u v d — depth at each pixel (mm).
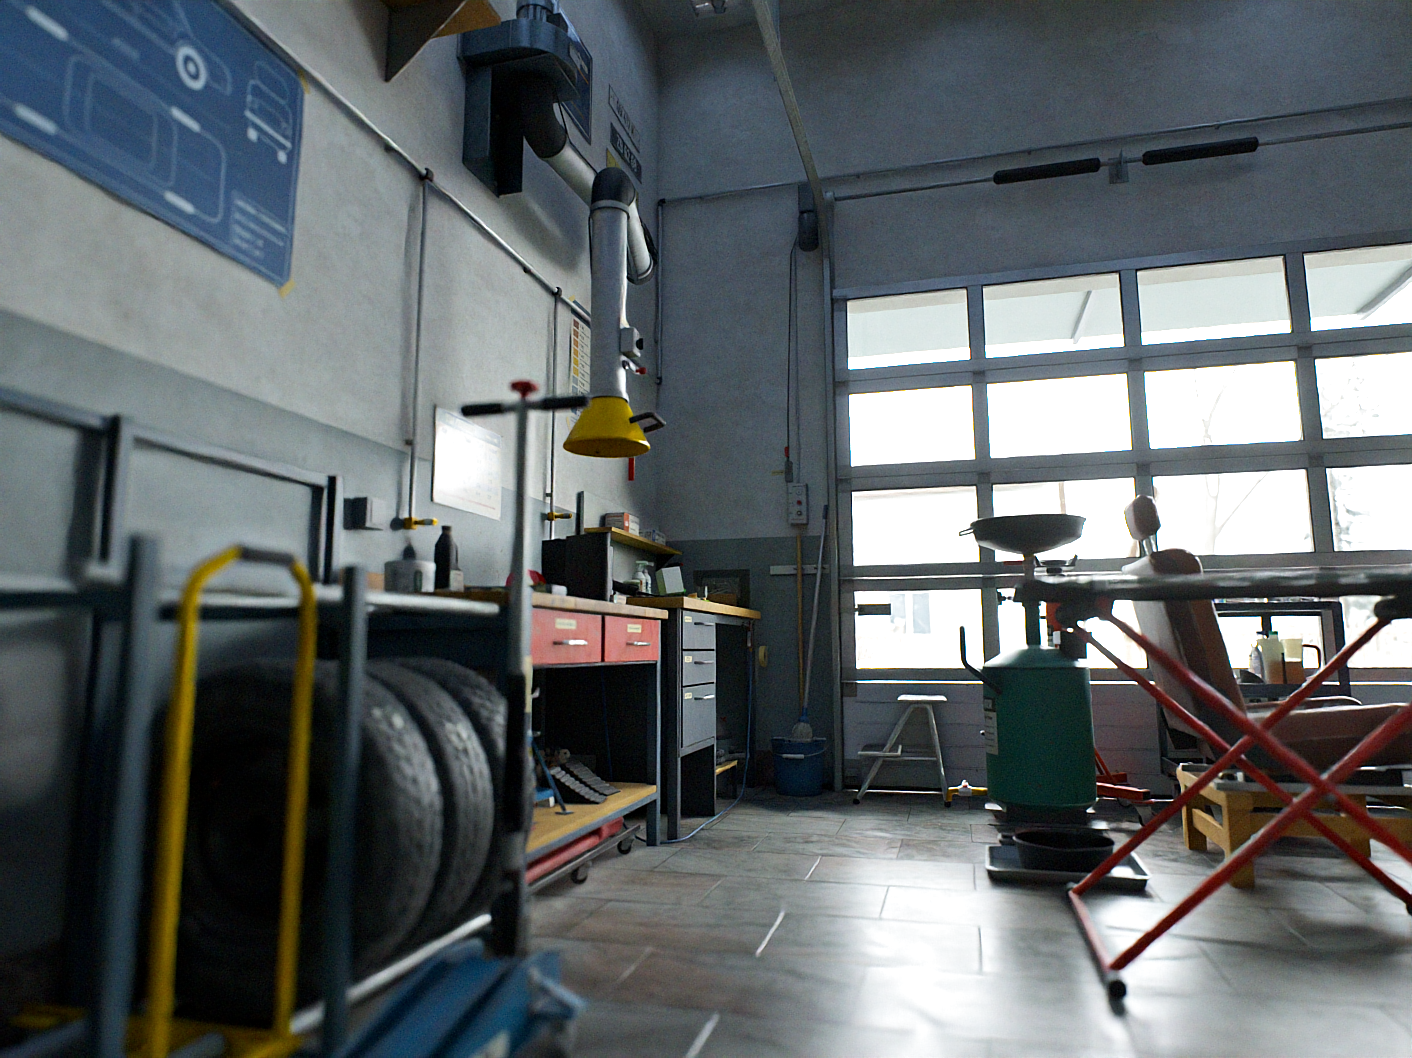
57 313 1646
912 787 4378
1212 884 1807
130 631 1110
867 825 3557
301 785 1426
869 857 3008
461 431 3003
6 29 1565
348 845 1478
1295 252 4237
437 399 2880
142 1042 1447
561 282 3860
